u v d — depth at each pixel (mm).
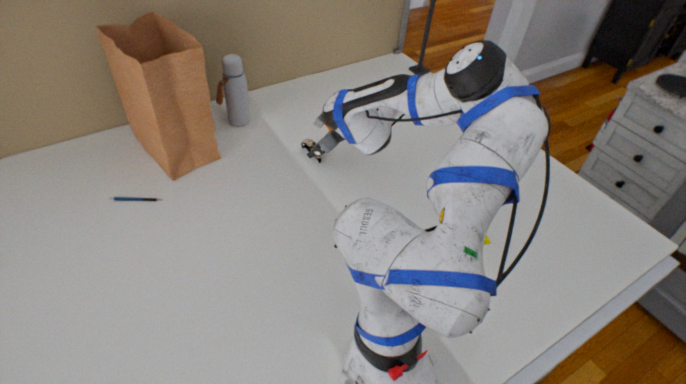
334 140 1196
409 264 576
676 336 1943
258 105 1484
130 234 1061
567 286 1019
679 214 1714
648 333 1947
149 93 999
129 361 840
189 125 1152
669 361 1855
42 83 1166
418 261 574
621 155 1892
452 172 602
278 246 1059
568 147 2912
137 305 926
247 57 1457
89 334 874
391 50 1799
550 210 1197
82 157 1250
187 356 853
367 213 629
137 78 1001
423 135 1411
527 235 1127
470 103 692
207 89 1109
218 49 1382
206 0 1265
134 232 1066
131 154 1270
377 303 672
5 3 1014
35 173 1193
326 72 1666
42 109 1208
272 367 847
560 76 3610
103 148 1283
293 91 1558
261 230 1092
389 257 590
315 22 1515
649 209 1864
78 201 1128
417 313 574
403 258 582
